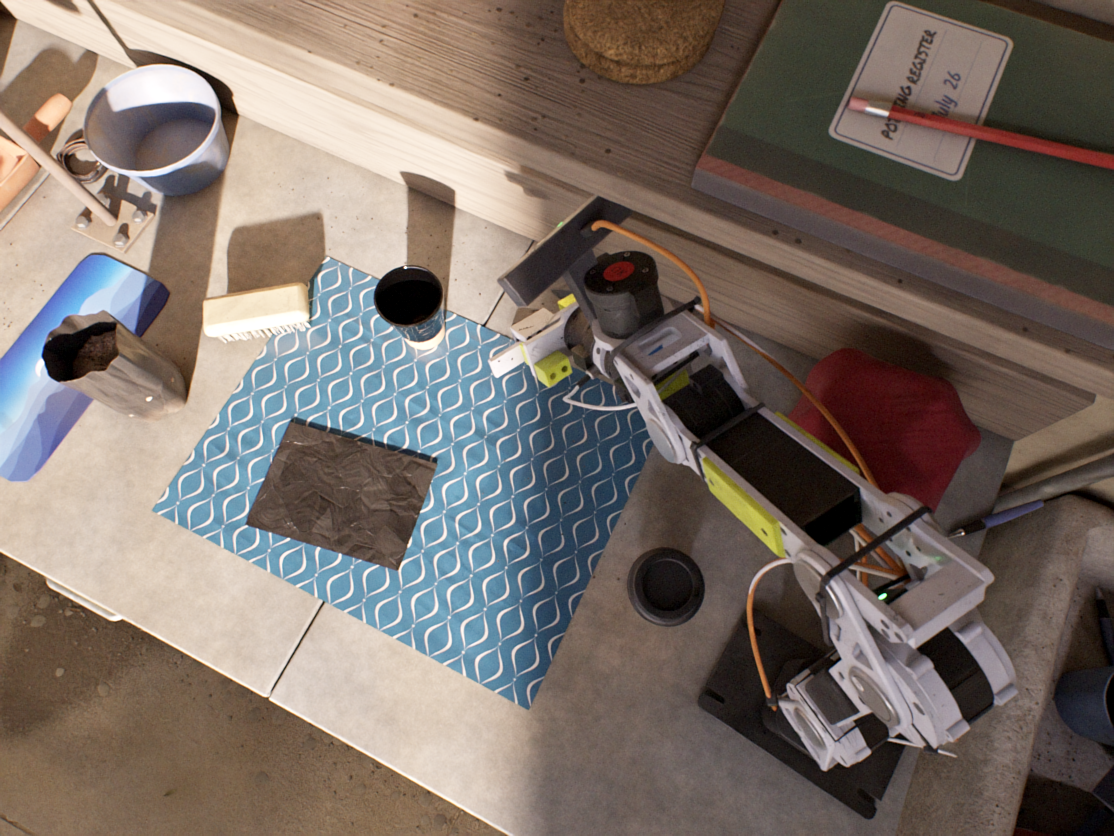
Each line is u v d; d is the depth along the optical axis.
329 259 0.991
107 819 1.491
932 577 0.408
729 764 0.783
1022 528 1.017
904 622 0.392
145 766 1.521
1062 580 0.920
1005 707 0.882
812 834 0.761
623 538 0.863
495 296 0.970
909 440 0.749
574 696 0.807
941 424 0.746
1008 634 0.934
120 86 1.002
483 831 1.473
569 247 0.579
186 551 0.865
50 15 1.070
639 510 0.874
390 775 1.509
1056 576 0.921
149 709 1.557
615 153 0.440
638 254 0.591
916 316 0.419
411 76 0.461
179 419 0.919
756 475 0.502
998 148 0.415
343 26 0.474
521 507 0.876
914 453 0.742
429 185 0.995
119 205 1.016
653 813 0.769
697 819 0.766
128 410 0.860
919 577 0.480
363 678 0.816
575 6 0.437
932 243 0.396
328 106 0.933
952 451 0.733
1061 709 1.001
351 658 0.823
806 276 0.432
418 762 0.787
